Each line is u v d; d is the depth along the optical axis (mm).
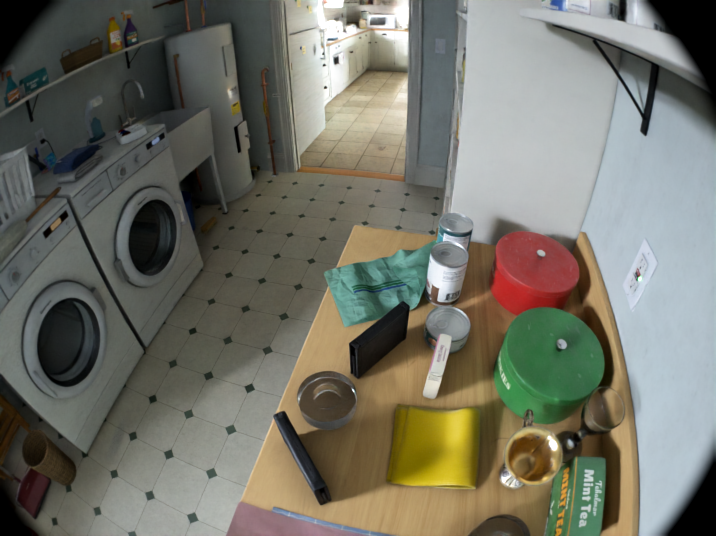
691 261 344
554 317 603
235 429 1492
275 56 2481
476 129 753
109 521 1076
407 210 2684
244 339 1865
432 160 2804
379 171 3152
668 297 402
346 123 4098
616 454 428
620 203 601
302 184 3017
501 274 721
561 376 511
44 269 1067
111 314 1499
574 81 598
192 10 2272
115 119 2001
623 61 505
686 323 342
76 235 1222
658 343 413
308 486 495
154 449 1385
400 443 539
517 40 585
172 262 1876
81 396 1297
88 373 1312
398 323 642
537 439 457
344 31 5365
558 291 651
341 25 5092
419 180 2936
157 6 1889
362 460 526
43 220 1025
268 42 2418
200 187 2732
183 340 1859
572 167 733
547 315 608
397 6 5652
